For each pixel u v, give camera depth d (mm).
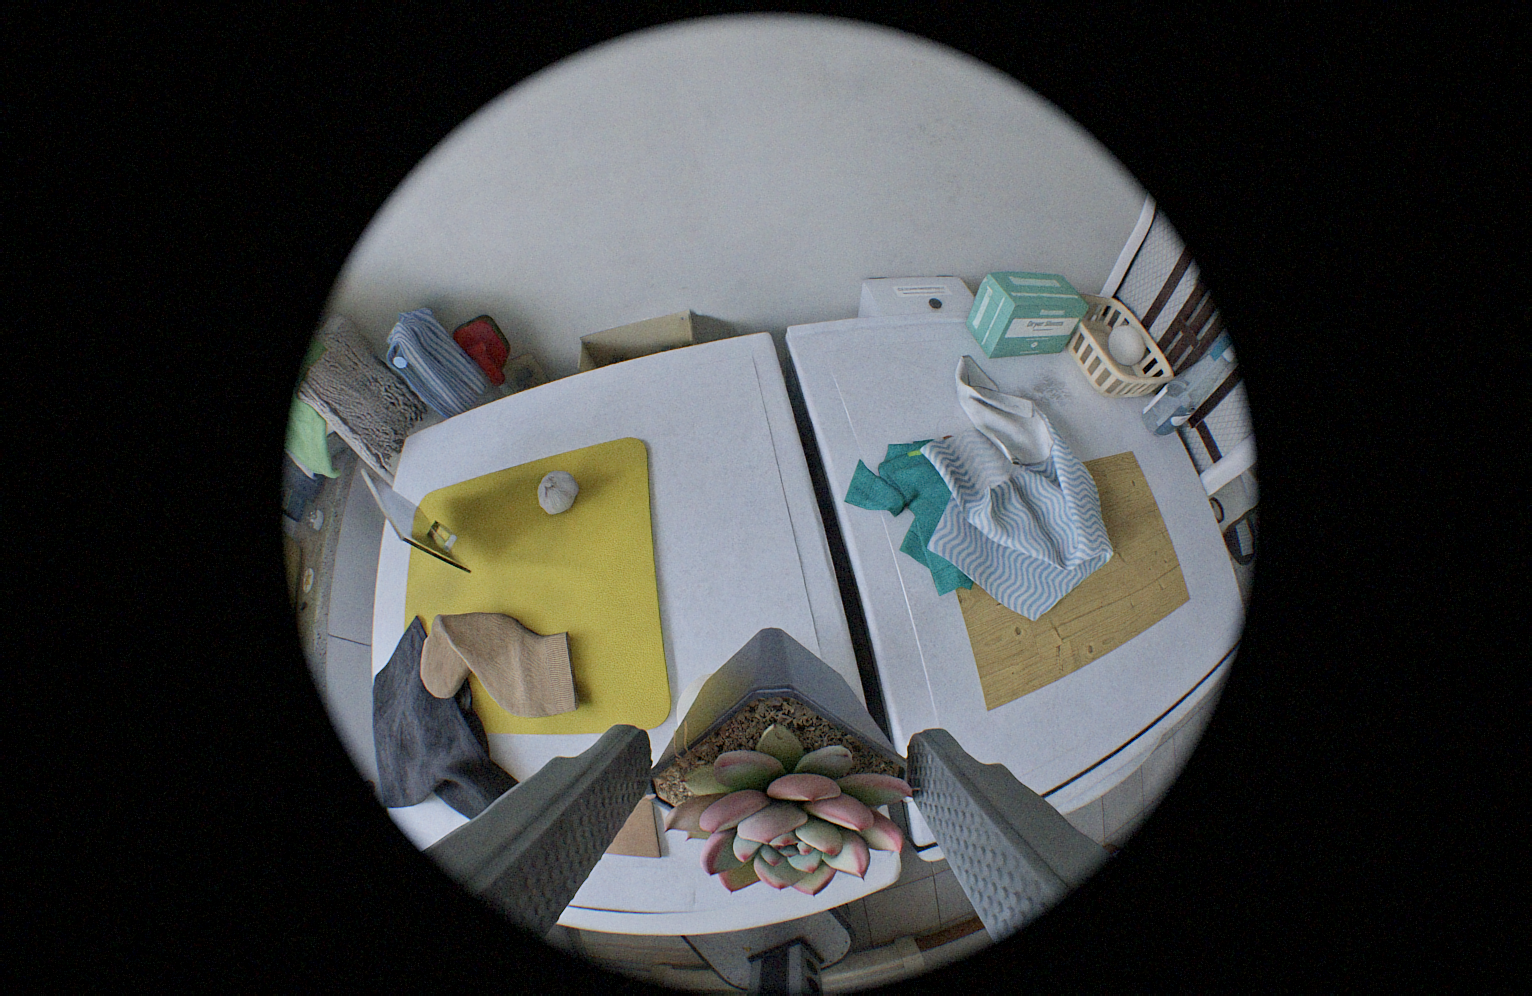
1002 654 364
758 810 94
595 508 445
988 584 391
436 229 354
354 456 626
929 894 884
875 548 423
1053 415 486
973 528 413
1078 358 518
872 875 277
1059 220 511
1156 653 338
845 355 536
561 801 64
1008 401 485
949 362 528
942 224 539
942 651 373
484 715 345
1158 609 359
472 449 500
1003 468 436
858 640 462
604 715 350
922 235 560
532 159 331
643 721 348
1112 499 427
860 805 92
